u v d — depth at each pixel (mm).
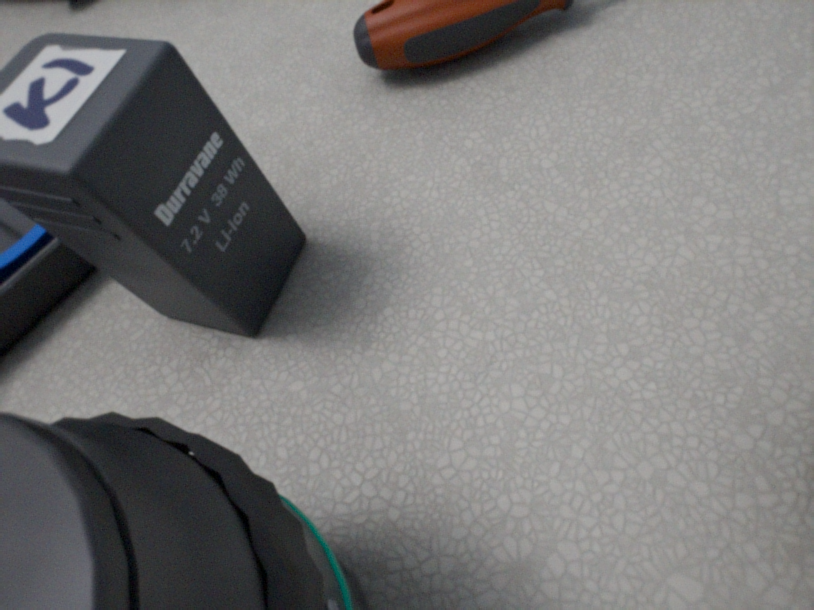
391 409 148
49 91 123
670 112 177
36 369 183
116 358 178
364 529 135
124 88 119
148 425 84
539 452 134
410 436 144
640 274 152
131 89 118
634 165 170
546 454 134
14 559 54
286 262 175
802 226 148
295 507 103
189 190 135
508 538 127
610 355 142
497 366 148
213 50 254
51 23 296
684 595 115
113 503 59
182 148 131
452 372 150
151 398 168
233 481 77
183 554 64
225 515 71
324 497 141
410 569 128
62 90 122
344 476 142
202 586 63
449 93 205
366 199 188
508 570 124
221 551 67
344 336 163
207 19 267
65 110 118
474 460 137
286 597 69
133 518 59
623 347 143
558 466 132
